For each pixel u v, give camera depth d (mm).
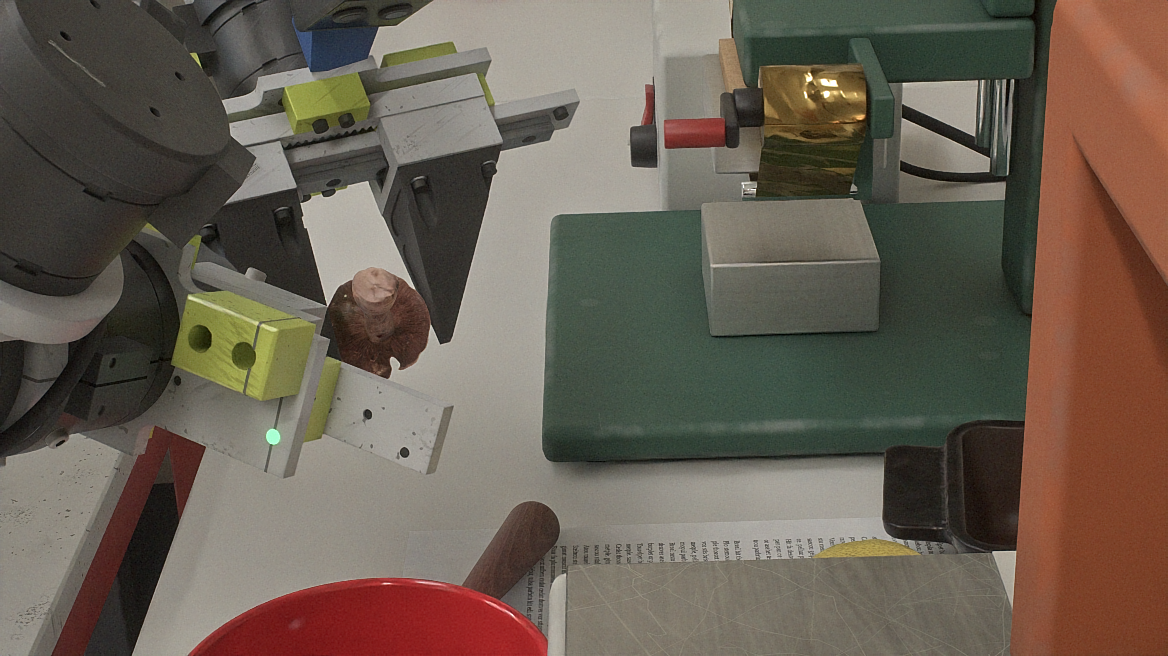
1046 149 439
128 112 432
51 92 422
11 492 875
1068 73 415
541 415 987
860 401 935
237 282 584
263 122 727
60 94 421
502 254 1172
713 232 1022
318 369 547
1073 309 432
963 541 774
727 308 996
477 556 869
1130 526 454
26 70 422
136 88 443
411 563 866
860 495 906
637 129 1192
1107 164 385
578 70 1482
